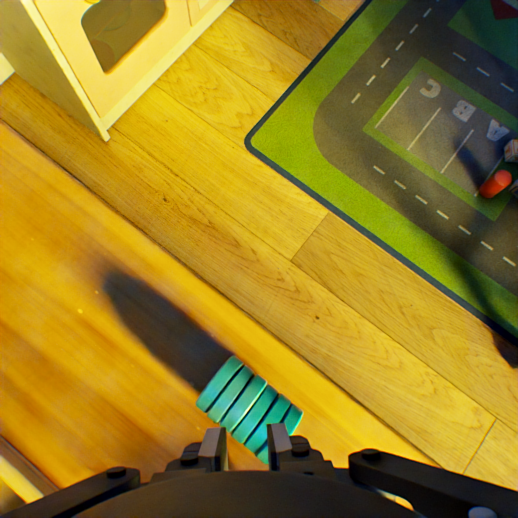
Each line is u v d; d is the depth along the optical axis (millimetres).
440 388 1027
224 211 1119
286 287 1075
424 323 1062
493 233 1117
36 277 289
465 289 1080
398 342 1050
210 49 1231
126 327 283
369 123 1183
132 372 276
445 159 1163
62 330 281
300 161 1151
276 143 1162
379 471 117
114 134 1162
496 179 1066
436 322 1063
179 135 1165
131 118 1174
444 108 1200
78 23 851
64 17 817
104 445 265
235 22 1255
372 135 1175
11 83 1190
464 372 1037
